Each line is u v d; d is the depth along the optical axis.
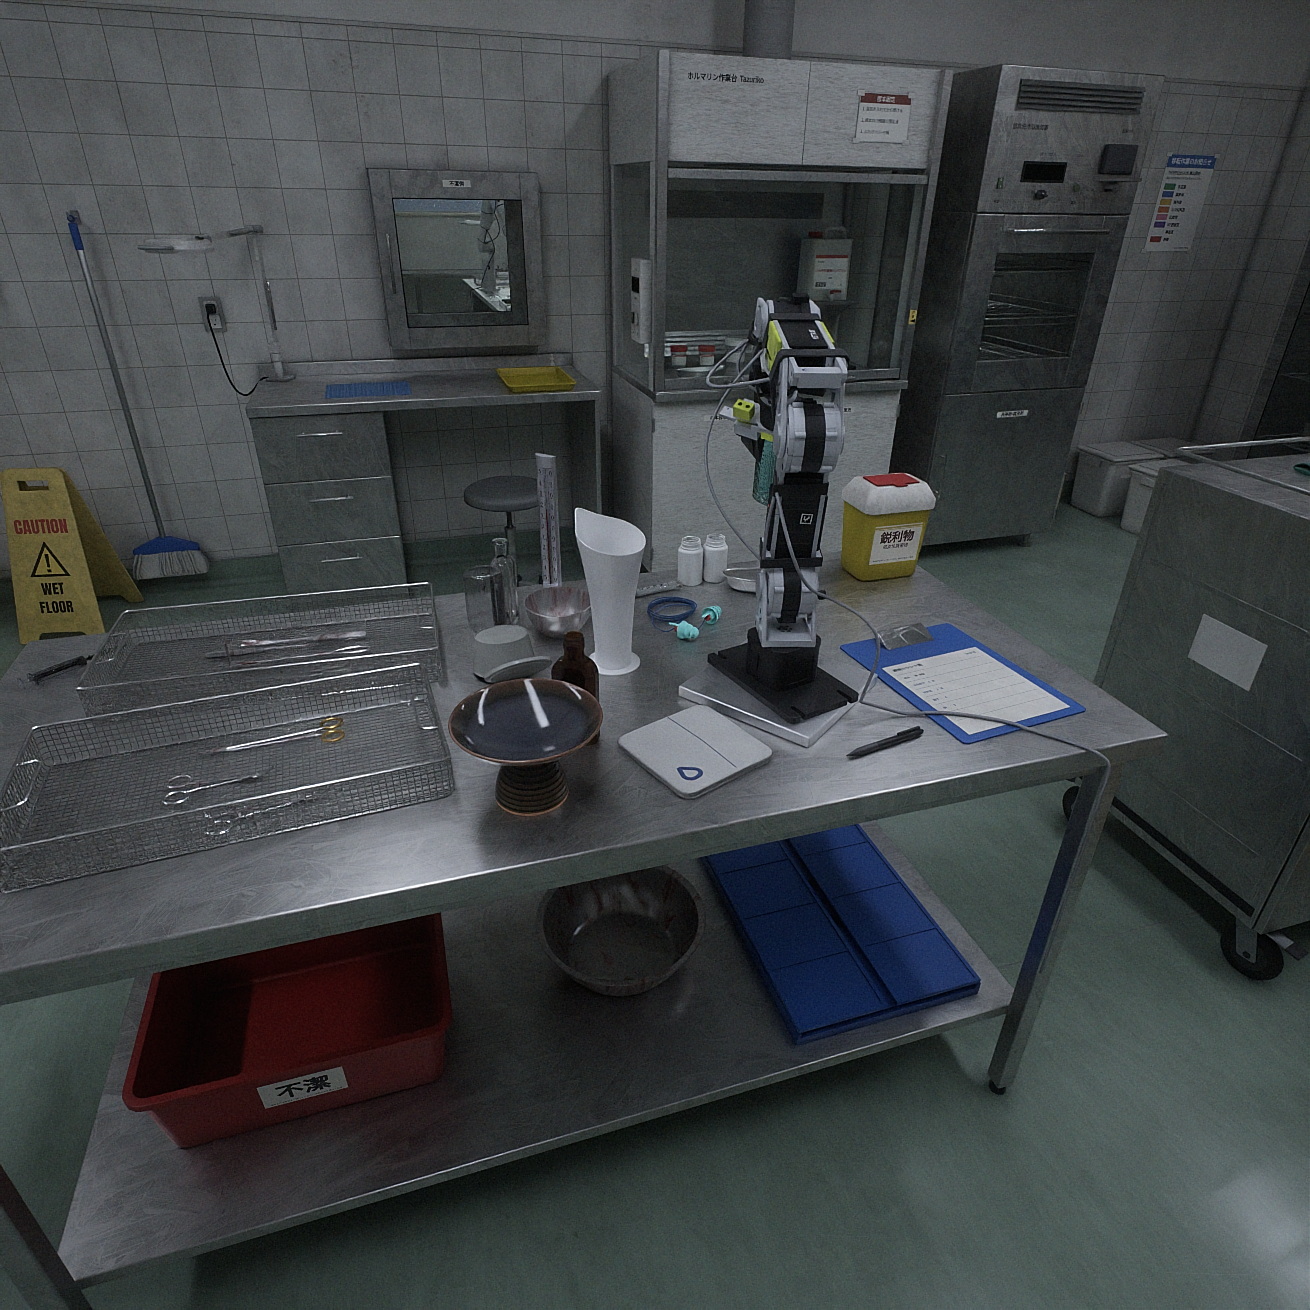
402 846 0.950
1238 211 4.275
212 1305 1.282
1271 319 4.360
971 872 2.133
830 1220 1.402
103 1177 1.233
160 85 2.791
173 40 2.749
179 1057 1.361
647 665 1.323
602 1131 1.322
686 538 1.583
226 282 3.103
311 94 2.922
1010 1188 1.452
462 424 3.599
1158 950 1.920
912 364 3.714
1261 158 4.173
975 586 3.709
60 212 2.865
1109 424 4.661
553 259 3.404
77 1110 1.548
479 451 3.675
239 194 2.992
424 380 3.268
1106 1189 1.453
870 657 1.352
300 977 1.548
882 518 1.553
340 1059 1.243
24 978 0.802
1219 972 1.868
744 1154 1.497
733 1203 1.423
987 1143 1.521
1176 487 1.791
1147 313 4.396
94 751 1.099
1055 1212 1.419
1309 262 3.518
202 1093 1.191
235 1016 1.473
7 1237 0.994
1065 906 1.359
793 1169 1.475
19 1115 1.538
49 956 0.807
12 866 0.863
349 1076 1.291
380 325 3.325
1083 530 4.362
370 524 3.146
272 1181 1.232
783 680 1.197
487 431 3.645
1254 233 4.366
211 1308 1.278
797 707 1.169
